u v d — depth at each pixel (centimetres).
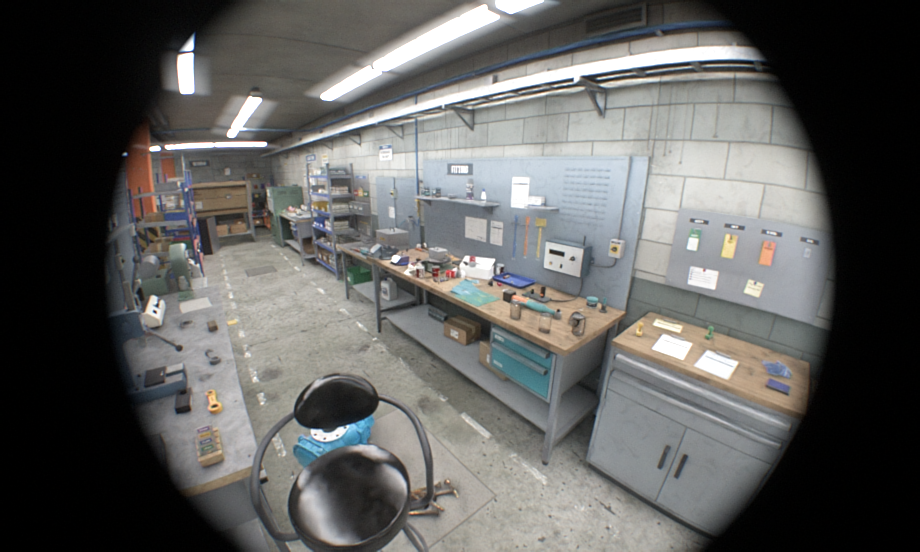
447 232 336.8
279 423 95.6
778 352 143.9
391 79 345.2
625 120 184.5
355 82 307.8
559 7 177.2
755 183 141.2
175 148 815.0
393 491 90.8
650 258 190.3
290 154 789.8
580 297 231.0
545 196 237.2
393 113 320.3
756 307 148.9
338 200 568.6
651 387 147.7
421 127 340.8
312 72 306.3
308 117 571.4
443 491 172.5
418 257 316.7
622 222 197.5
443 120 311.2
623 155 190.3
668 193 175.1
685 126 160.6
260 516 72.9
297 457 174.3
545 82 186.4
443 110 286.9
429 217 357.8
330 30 210.0
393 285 397.2
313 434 177.7
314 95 405.3
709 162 155.7
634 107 178.7
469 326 303.6
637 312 202.6
